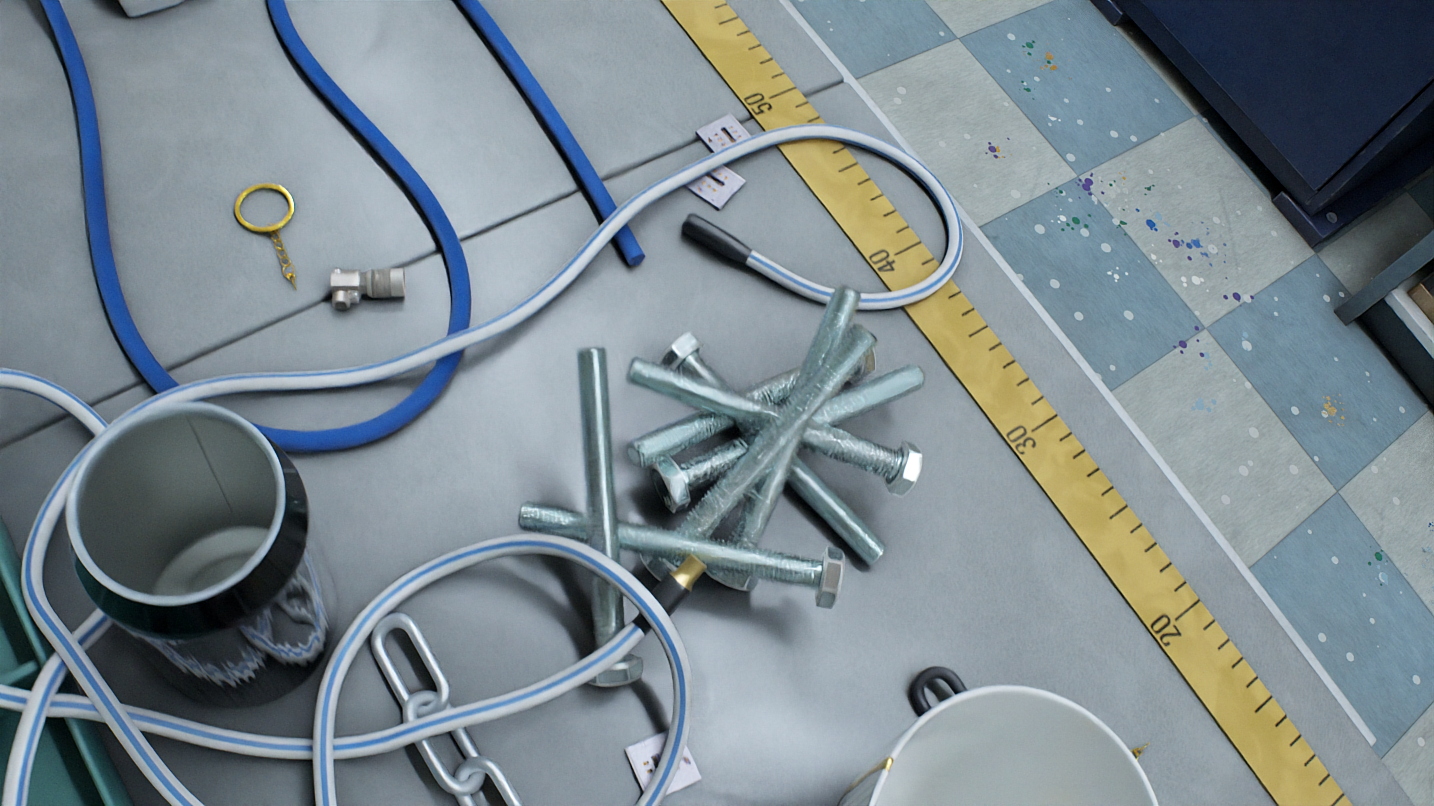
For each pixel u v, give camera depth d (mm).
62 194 456
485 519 434
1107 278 1669
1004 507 482
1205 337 1659
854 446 441
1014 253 1652
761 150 539
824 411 453
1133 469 503
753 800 408
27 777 317
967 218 562
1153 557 484
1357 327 1737
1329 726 467
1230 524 1525
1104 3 1917
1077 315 1626
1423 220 1885
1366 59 1565
